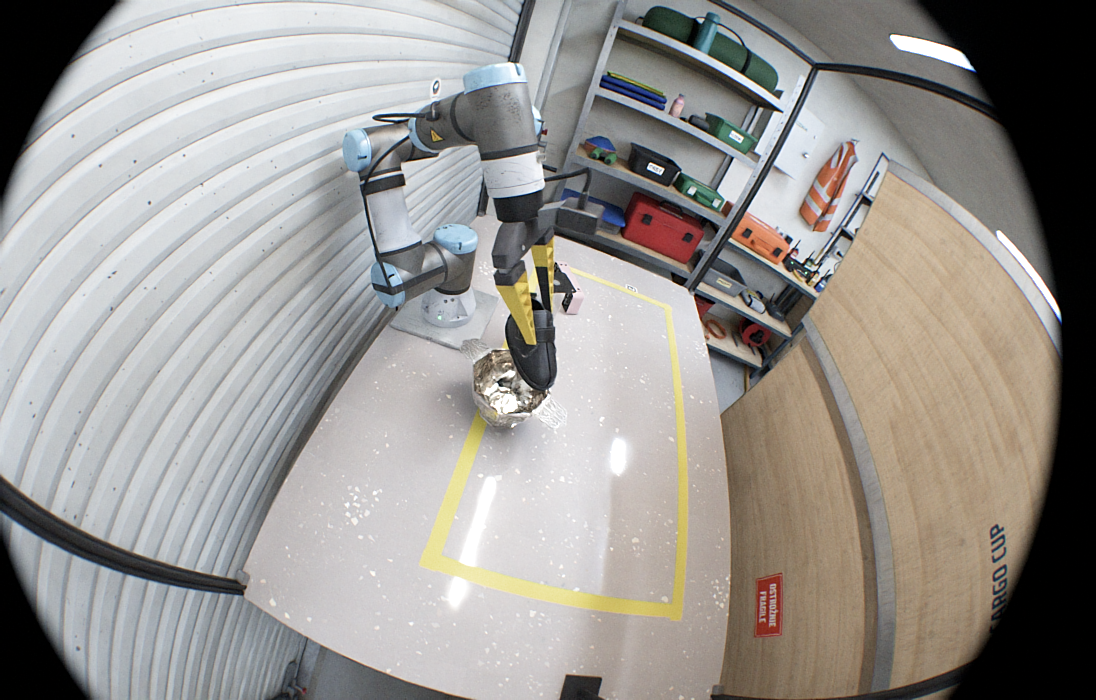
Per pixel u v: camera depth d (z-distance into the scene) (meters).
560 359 0.752
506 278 0.325
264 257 0.386
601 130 1.597
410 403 0.595
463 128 0.273
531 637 0.387
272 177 0.330
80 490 0.097
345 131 0.431
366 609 0.361
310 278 0.527
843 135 0.999
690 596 0.460
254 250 0.356
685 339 0.928
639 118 1.480
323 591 0.357
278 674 0.511
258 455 0.483
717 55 0.885
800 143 1.121
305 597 0.341
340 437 0.518
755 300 1.833
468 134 0.281
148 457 0.221
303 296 0.521
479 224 1.068
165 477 0.253
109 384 0.156
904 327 0.308
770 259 1.516
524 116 0.252
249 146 0.259
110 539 0.131
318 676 0.662
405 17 0.366
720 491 0.617
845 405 0.456
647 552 0.507
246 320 0.389
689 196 1.483
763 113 1.164
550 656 0.371
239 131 0.230
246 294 0.370
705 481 0.626
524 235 0.329
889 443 0.316
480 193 1.555
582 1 0.989
